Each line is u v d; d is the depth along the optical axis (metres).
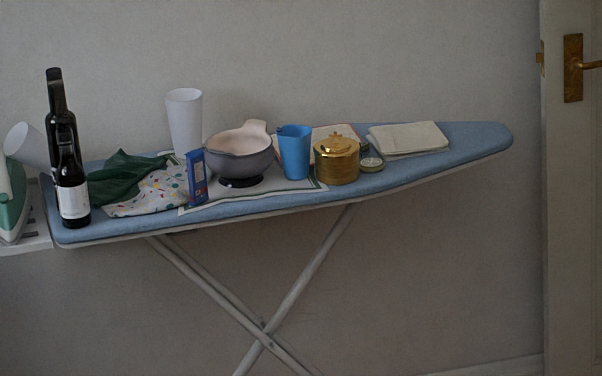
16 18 3.588
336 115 3.838
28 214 3.527
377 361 4.120
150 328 3.949
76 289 3.868
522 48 3.873
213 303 3.959
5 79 3.636
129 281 3.890
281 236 3.929
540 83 3.791
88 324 3.910
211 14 3.679
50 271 3.837
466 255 4.057
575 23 3.705
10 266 3.810
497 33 3.844
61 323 3.894
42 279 3.840
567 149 3.825
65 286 3.859
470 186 3.985
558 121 3.793
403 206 3.967
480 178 3.982
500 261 4.084
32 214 3.551
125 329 3.936
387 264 4.019
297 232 3.934
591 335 4.040
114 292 3.892
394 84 3.839
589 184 3.871
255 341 3.788
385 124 3.773
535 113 3.946
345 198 3.501
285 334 4.034
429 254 4.033
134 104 3.722
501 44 3.857
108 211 3.474
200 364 4.016
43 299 3.860
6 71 3.629
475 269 4.077
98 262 3.854
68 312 3.887
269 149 3.514
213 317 3.974
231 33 3.706
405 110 3.870
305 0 3.713
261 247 3.929
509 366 4.197
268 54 3.744
